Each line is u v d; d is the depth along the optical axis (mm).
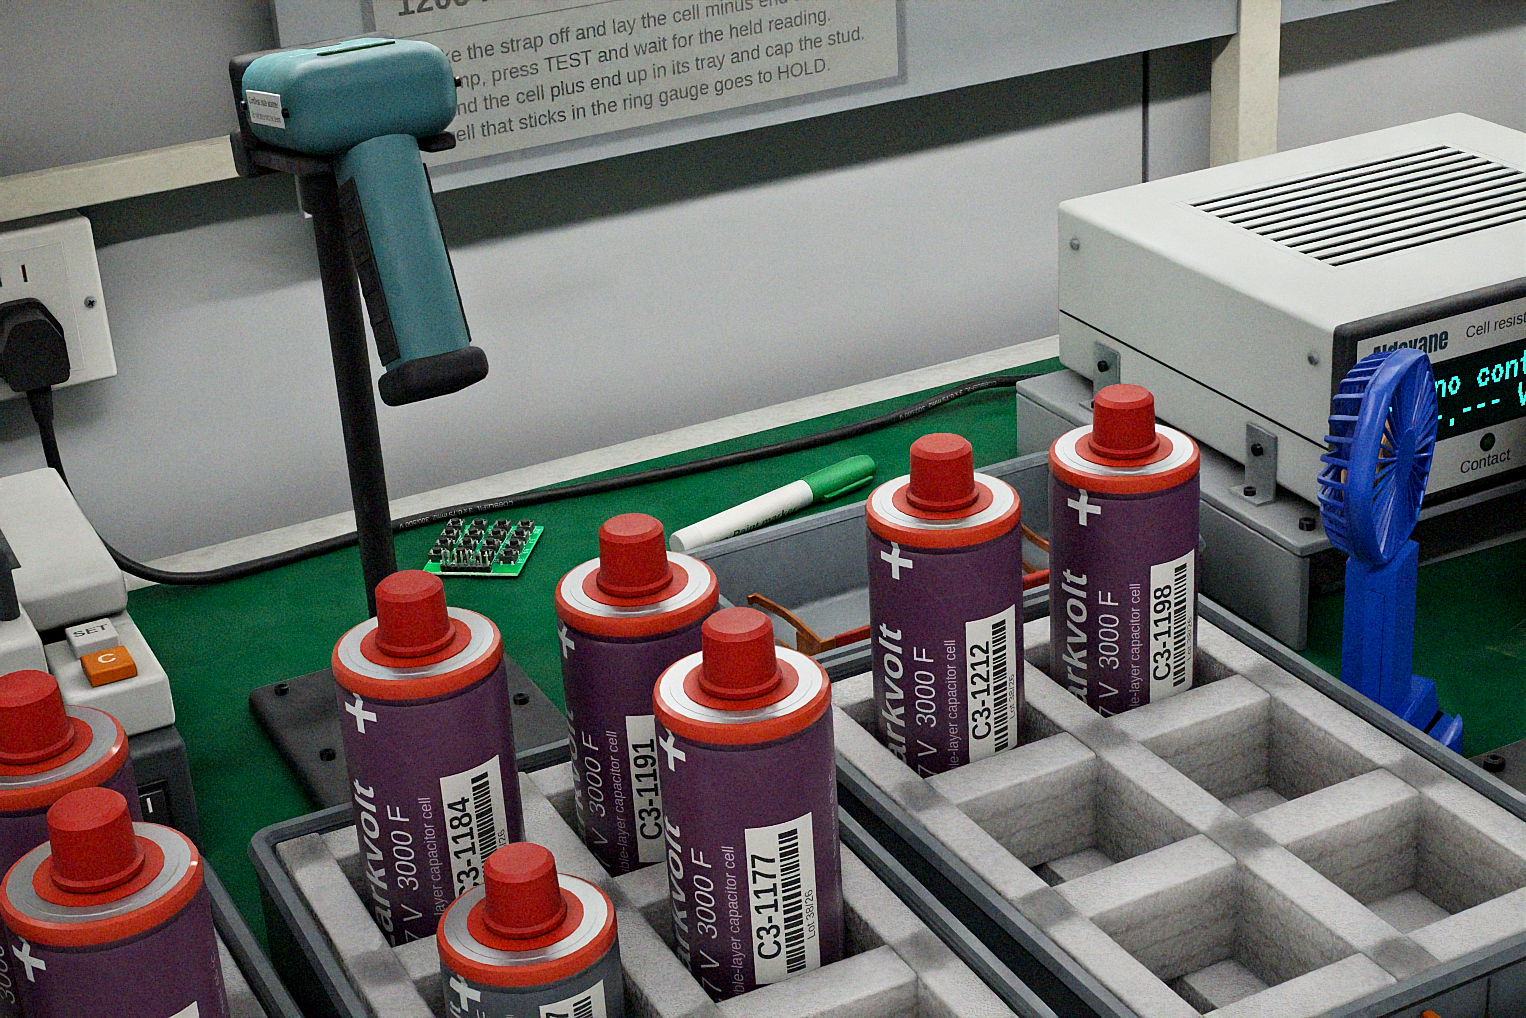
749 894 826
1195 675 1014
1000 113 1501
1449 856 913
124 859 735
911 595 937
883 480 1358
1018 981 821
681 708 813
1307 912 854
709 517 1328
